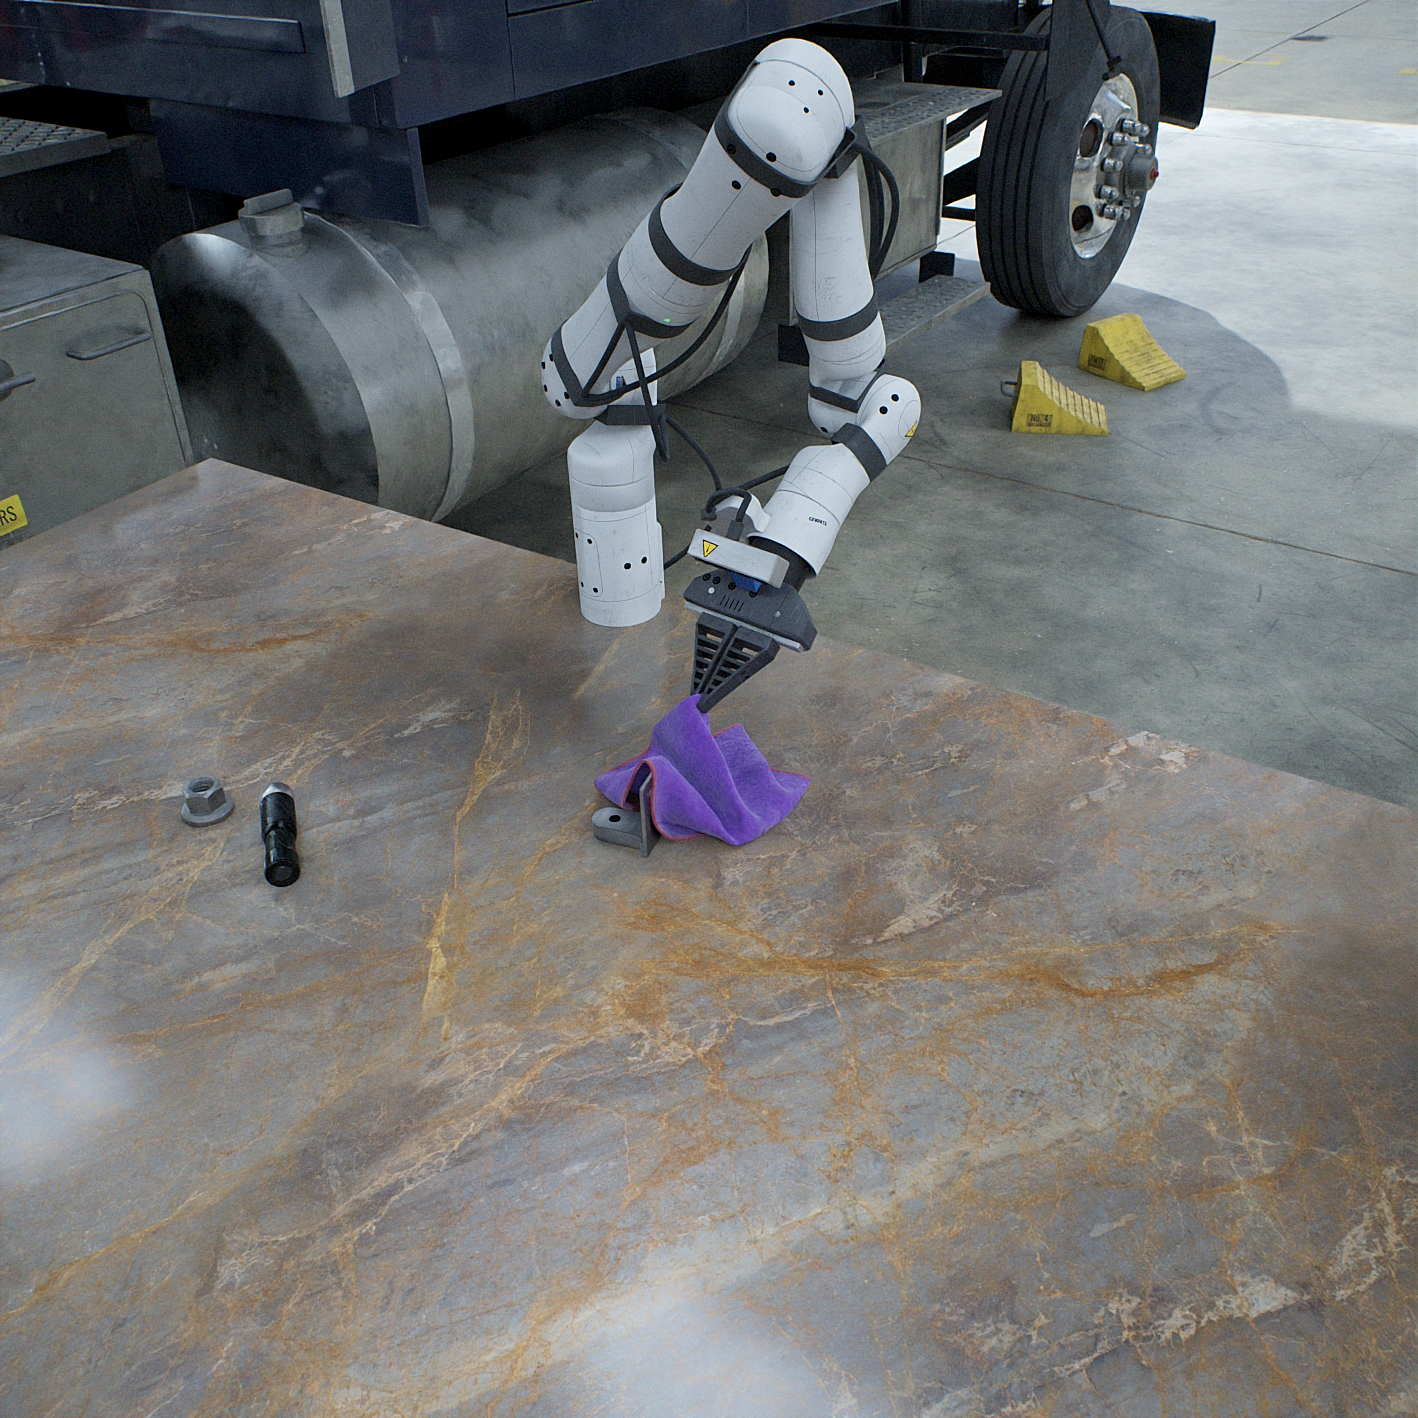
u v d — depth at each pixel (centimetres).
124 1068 105.4
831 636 323.7
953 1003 108.5
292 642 157.9
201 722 144.7
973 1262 89.6
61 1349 86.4
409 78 221.7
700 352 320.3
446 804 131.8
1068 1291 87.7
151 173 270.2
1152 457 402.6
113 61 254.9
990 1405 81.7
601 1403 82.5
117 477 226.5
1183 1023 106.1
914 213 390.0
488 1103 101.6
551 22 243.5
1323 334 484.9
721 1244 91.2
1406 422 418.5
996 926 115.7
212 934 117.6
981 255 476.3
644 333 129.9
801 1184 95.0
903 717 141.8
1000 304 522.6
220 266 240.9
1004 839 125.1
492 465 274.7
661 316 127.3
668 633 157.2
